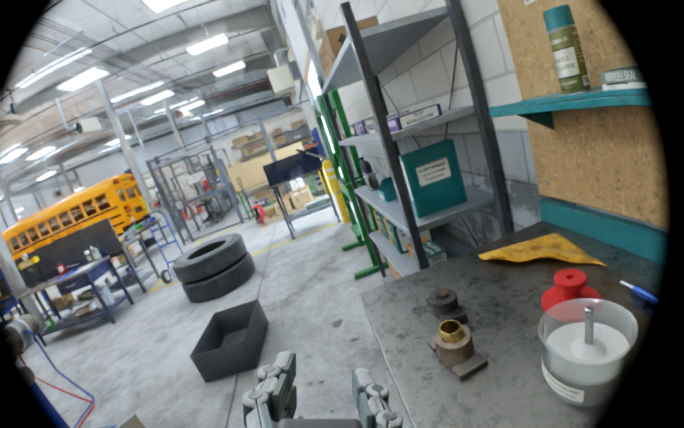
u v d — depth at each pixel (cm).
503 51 94.8
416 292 91.1
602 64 60.1
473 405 50.8
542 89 82.6
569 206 88.6
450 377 58.6
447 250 179.7
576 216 85.5
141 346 316.0
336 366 197.1
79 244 473.3
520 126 101.2
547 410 43.9
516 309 69.0
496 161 118.9
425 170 129.0
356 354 201.6
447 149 127.1
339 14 261.6
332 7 273.5
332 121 229.4
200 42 785.7
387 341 75.6
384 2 166.9
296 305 292.9
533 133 93.3
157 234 1259.2
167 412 201.9
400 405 152.3
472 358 59.6
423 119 120.3
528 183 108.0
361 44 104.6
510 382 52.1
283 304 303.7
